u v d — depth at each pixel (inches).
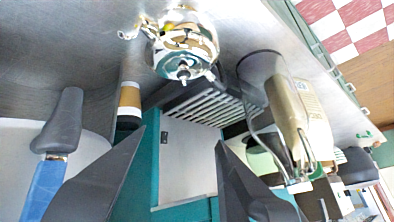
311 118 20.78
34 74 16.68
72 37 14.31
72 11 12.71
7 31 13.10
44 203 6.70
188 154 20.23
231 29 16.19
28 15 12.45
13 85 16.93
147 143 18.48
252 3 14.47
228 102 20.15
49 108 17.86
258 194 4.78
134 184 17.50
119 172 3.99
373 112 169.92
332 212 35.66
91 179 3.60
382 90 132.20
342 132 51.83
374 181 63.66
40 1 11.87
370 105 153.40
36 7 12.12
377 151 214.38
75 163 9.91
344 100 33.34
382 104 156.25
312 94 23.54
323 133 21.04
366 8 68.22
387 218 134.08
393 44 89.21
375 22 74.96
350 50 87.48
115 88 18.18
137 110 18.06
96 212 3.00
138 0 12.83
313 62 22.23
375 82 119.81
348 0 64.01
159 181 16.68
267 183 26.65
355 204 209.90
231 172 5.50
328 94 30.19
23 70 16.11
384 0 66.58
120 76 16.08
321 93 29.47
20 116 16.42
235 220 5.21
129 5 13.01
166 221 13.95
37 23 12.98
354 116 41.85
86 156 10.55
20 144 8.65
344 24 73.02
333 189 37.37
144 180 16.89
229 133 30.17
